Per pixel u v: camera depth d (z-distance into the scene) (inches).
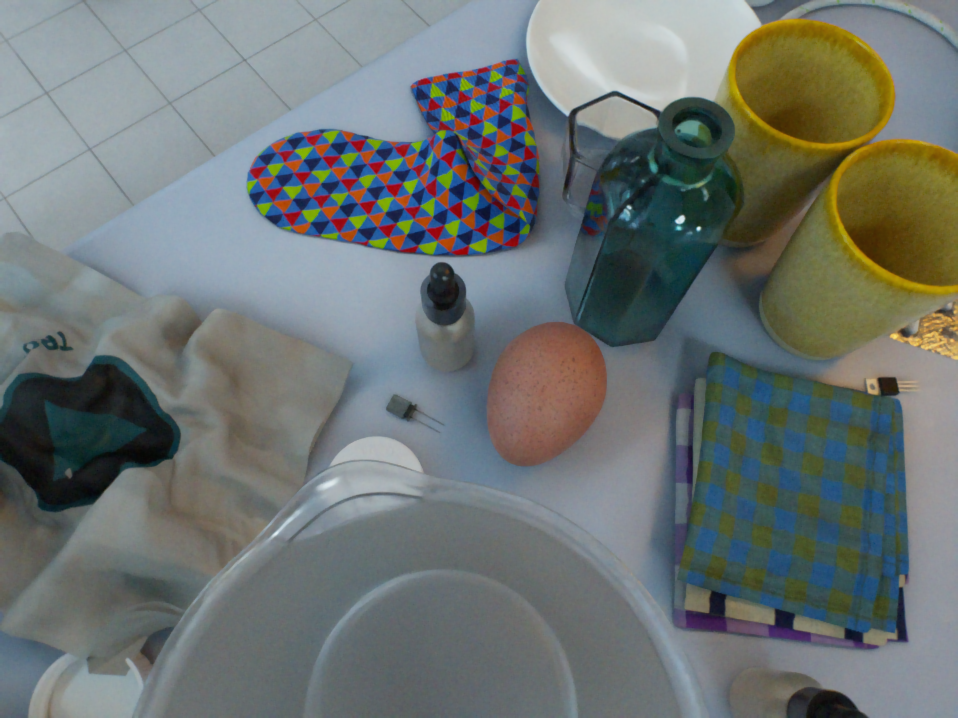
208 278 16.25
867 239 15.02
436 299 12.83
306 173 17.20
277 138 17.74
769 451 14.45
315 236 16.71
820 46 14.10
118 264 16.34
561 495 14.55
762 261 16.69
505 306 16.13
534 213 16.40
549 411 13.03
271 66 63.24
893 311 12.48
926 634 13.69
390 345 15.72
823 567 13.65
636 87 18.23
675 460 14.87
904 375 15.69
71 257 16.38
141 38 64.16
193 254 16.47
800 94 15.15
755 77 14.90
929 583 14.04
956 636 13.69
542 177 17.46
